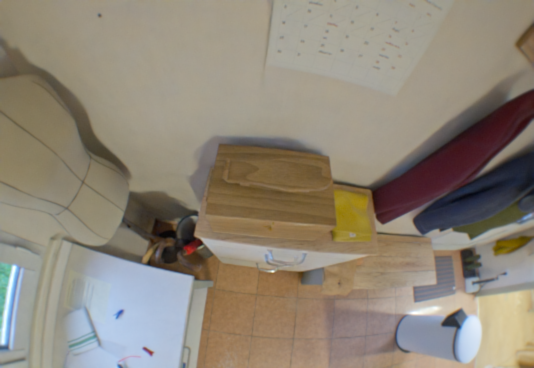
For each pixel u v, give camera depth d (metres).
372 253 0.597
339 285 1.055
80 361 0.465
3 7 0.136
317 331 1.320
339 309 1.398
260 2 0.246
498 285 1.107
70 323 0.518
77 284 0.605
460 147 0.337
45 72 0.341
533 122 0.221
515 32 0.111
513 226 0.851
